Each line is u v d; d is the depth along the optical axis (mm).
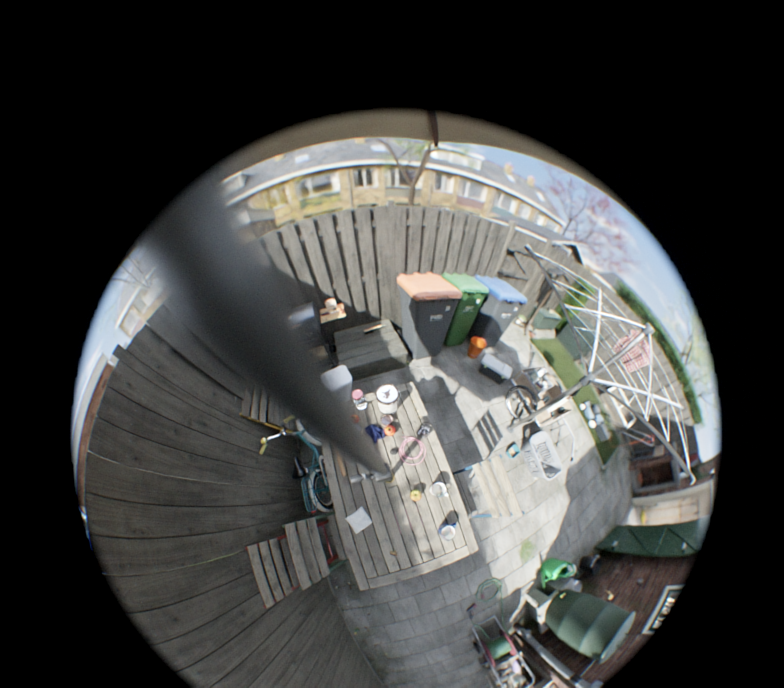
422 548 816
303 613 735
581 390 2079
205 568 337
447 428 1859
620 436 1783
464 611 1138
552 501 1509
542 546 1327
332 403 82
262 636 355
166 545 207
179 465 403
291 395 56
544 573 1111
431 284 1320
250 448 983
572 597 662
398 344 1985
